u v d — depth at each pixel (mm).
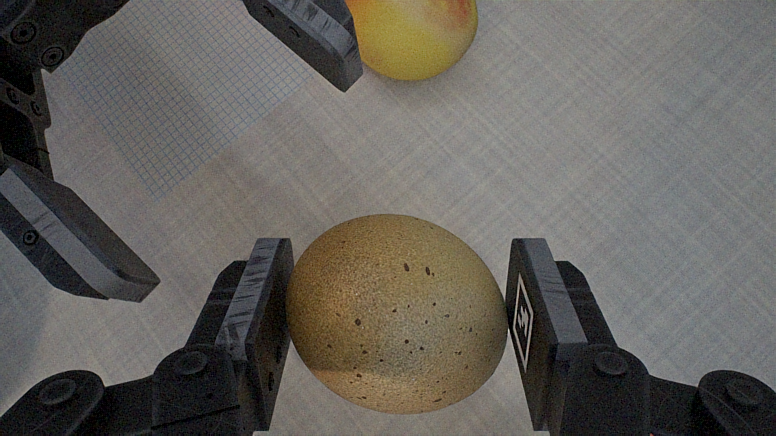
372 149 340
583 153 325
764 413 82
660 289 300
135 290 132
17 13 137
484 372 122
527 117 335
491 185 326
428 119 342
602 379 88
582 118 331
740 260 300
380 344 106
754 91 325
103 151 361
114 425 87
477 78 346
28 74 153
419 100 346
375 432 296
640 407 84
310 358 113
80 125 368
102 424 86
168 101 365
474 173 329
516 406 292
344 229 117
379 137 342
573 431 80
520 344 119
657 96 330
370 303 106
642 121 327
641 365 91
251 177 344
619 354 93
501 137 334
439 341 109
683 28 340
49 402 82
